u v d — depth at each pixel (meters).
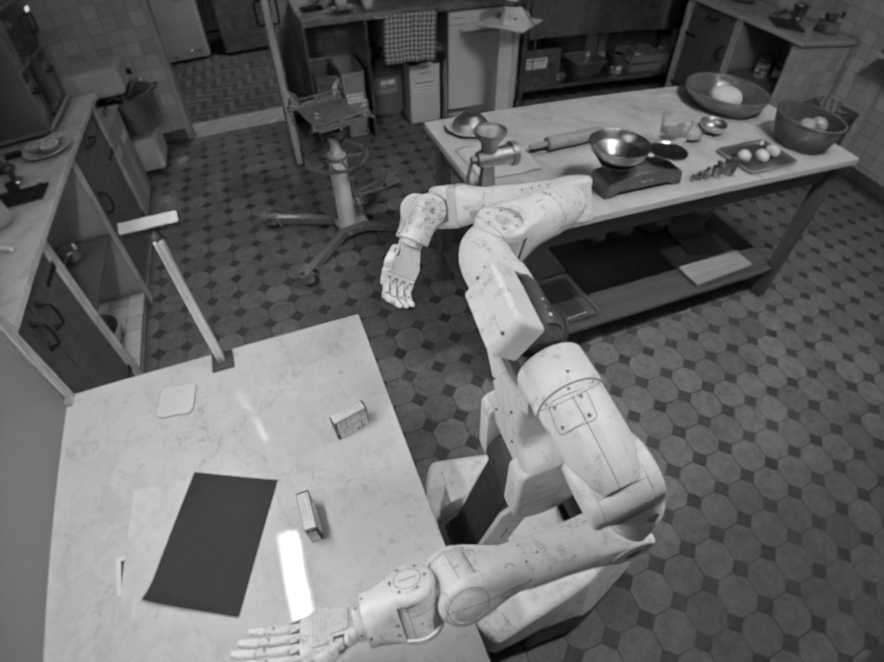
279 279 2.651
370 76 3.383
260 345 1.365
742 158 1.832
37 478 1.008
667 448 1.977
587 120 2.064
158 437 1.168
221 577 0.954
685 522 1.770
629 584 1.629
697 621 1.543
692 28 3.728
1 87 1.747
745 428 2.034
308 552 0.994
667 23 3.864
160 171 3.416
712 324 2.437
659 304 2.257
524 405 0.704
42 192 1.643
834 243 2.909
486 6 3.285
